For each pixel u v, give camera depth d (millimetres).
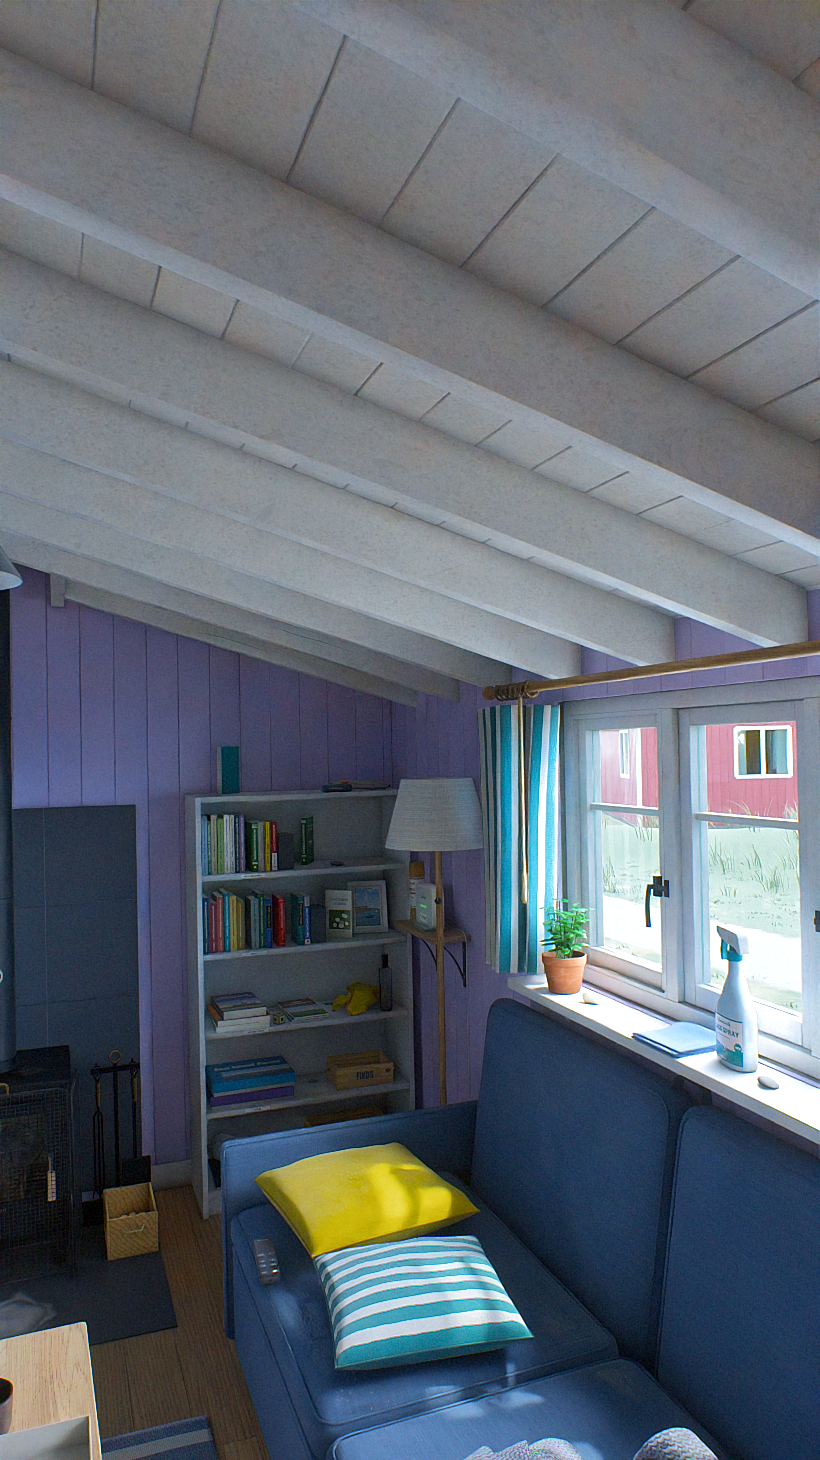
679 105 674
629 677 2073
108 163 917
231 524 2162
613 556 1588
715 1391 1661
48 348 1272
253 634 2985
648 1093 1998
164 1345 2571
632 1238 1947
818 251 720
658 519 1601
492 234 982
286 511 1797
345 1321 1791
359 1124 2614
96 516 2055
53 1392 1720
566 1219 2171
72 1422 1577
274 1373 1995
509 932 2515
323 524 1823
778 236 713
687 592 1640
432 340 1038
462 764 3217
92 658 3471
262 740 3691
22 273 1262
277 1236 2285
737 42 692
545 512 1543
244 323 1295
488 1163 2551
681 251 934
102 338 1298
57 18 831
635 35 662
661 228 909
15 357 1600
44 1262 2871
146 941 3516
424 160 899
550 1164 2278
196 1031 3355
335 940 3532
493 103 656
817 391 1111
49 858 3371
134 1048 3460
